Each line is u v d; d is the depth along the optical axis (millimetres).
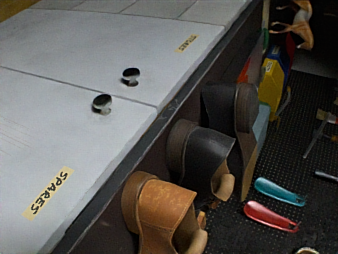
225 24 653
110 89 508
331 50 1428
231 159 558
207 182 433
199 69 517
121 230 383
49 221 327
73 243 300
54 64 602
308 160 899
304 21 910
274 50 1055
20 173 386
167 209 333
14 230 321
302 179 850
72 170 381
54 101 502
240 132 525
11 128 461
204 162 411
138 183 356
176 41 613
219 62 561
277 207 794
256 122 820
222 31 640
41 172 384
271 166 902
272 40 1071
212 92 499
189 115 491
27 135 443
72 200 346
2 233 318
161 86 498
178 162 435
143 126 437
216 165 403
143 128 438
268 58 1045
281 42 1107
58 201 347
